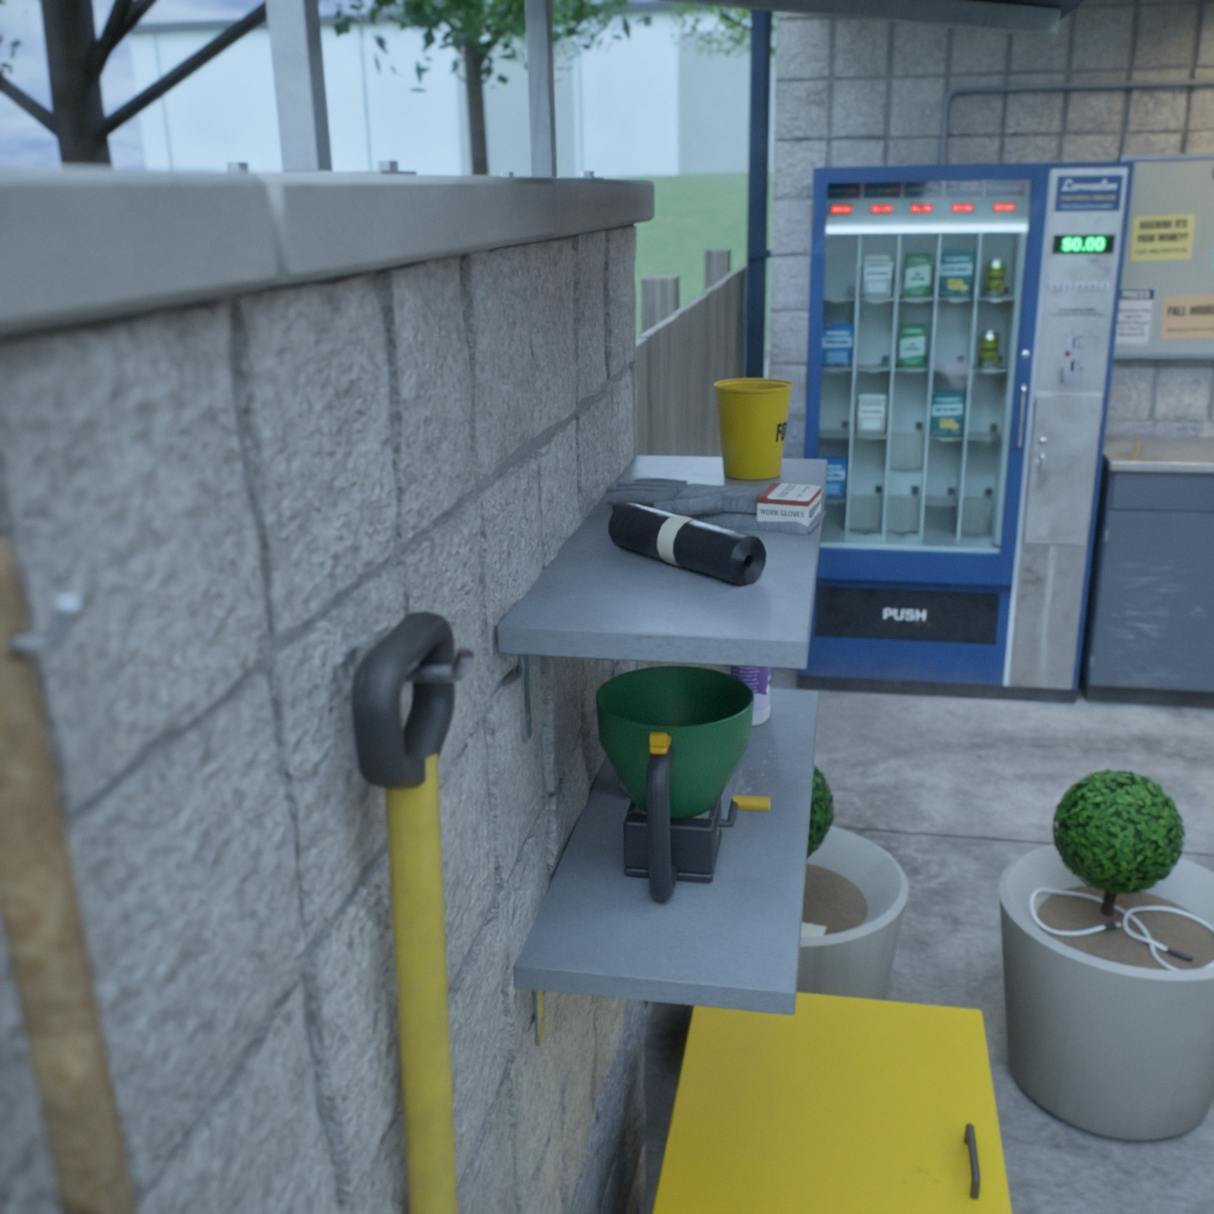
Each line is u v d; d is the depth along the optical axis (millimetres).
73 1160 434
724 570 1209
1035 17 1510
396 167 975
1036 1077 2492
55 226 441
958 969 2976
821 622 4562
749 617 1132
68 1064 423
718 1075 1877
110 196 473
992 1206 1628
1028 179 3928
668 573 1266
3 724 383
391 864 826
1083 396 4115
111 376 515
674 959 1241
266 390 665
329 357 735
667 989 1213
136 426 534
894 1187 1662
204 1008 616
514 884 1245
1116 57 4198
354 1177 829
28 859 398
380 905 861
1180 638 4300
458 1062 1076
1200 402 4494
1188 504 4154
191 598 587
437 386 925
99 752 530
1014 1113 2513
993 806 3751
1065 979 2336
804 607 1157
